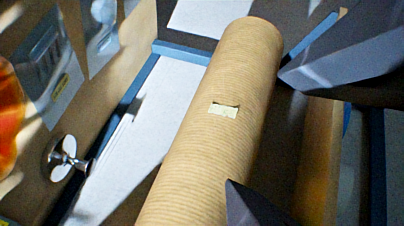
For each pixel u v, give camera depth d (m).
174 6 1.309
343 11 0.819
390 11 0.051
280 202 0.808
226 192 0.083
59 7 0.589
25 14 0.512
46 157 0.654
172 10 1.291
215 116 0.635
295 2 1.376
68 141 0.703
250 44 0.775
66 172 0.728
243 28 0.818
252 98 0.686
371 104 0.077
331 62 0.067
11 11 0.482
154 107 0.978
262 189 0.829
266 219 0.066
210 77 0.726
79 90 0.734
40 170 0.665
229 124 0.627
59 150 0.676
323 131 0.644
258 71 0.734
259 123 0.681
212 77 0.720
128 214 0.770
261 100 0.706
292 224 0.074
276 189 0.830
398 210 0.805
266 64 0.763
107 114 0.905
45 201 0.711
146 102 0.988
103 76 0.826
